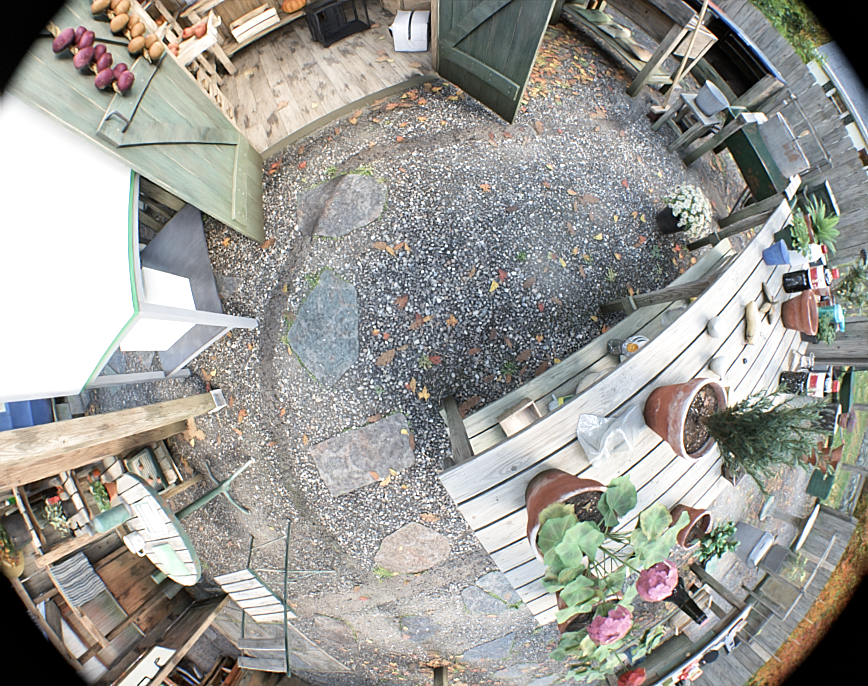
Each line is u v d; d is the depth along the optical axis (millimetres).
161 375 1021
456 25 854
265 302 1296
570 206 1312
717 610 707
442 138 1329
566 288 1295
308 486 1259
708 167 1334
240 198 1034
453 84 1348
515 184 1321
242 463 1256
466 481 472
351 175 1314
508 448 474
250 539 1236
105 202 411
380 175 1321
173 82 468
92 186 343
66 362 355
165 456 1062
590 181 1322
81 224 315
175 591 883
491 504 470
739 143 837
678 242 1306
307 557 1233
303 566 1231
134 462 1030
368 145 1321
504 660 1172
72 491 357
